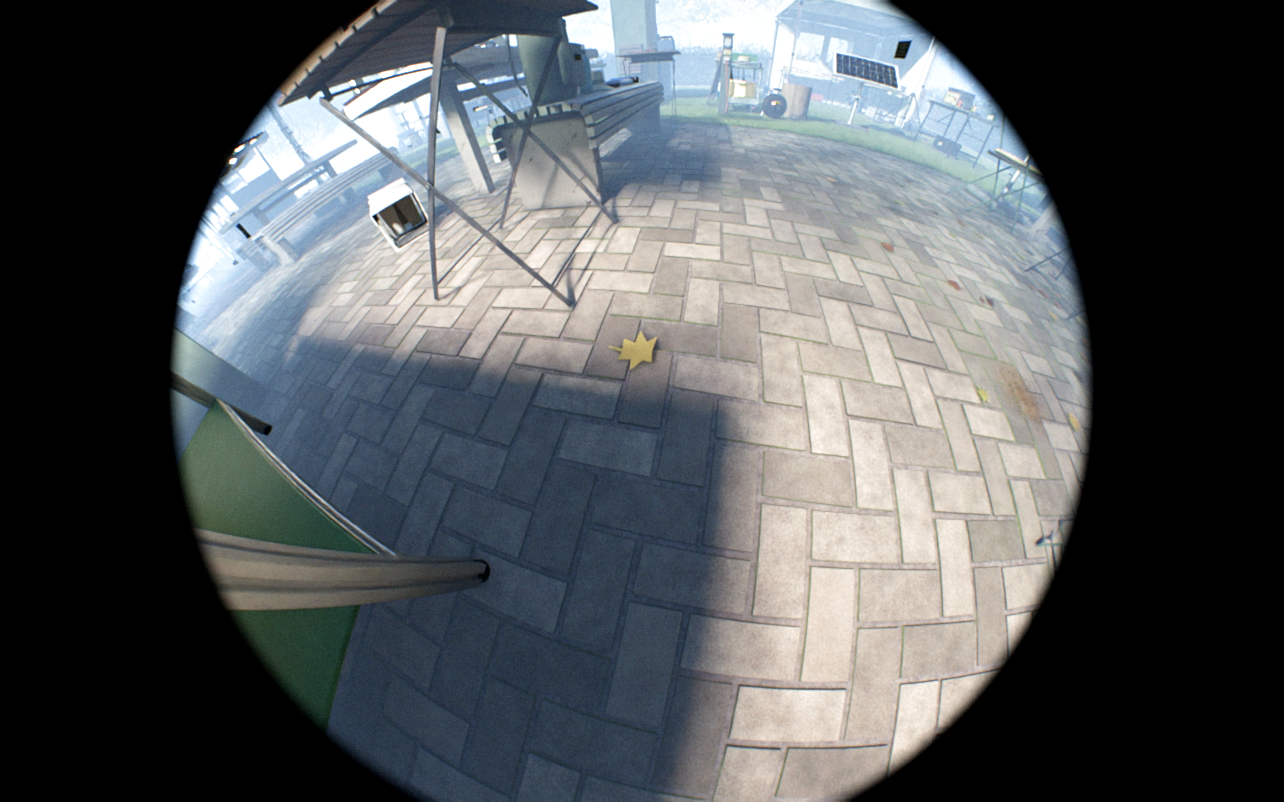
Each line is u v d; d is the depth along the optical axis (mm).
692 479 493
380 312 905
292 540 241
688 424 551
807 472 473
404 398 653
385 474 537
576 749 264
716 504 465
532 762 249
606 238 967
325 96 288
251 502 270
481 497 501
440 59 267
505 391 631
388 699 284
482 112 4694
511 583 413
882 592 339
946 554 341
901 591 331
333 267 1357
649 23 2888
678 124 2292
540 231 1057
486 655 346
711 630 356
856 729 228
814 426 520
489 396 630
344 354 798
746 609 369
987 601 271
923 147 2432
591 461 529
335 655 171
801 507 445
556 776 237
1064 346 539
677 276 806
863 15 2911
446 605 390
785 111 2346
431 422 608
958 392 514
